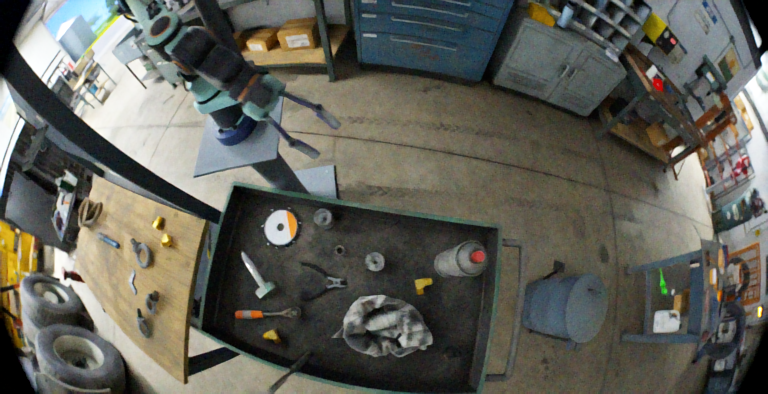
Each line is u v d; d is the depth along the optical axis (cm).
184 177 146.3
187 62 15.7
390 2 120.2
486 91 184.1
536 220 141.2
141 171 27.1
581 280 80.3
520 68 151.6
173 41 14.6
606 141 174.7
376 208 52.5
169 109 176.6
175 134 162.9
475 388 38.3
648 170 166.4
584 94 148.7
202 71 17.4
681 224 139.3
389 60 169.4
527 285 124.2
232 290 48.9
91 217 41.9
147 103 184.6
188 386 85.4
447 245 55.4
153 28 12.0
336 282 50.7
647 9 57.5
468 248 37.7
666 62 92.7
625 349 96.2
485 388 100.2
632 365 87.2
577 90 148.4
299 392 97.6
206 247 79.6
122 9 10.9
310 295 49.6
